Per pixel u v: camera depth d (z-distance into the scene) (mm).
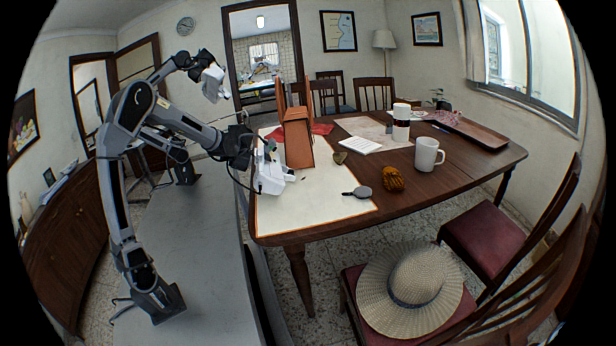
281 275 1134
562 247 106
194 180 734
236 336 248
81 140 1195
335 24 2340
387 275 566
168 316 255
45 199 434
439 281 413
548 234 611
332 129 1019
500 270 462
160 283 261
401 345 365
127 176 2642
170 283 334
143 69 1894
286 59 7131
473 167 578
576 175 127
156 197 654
